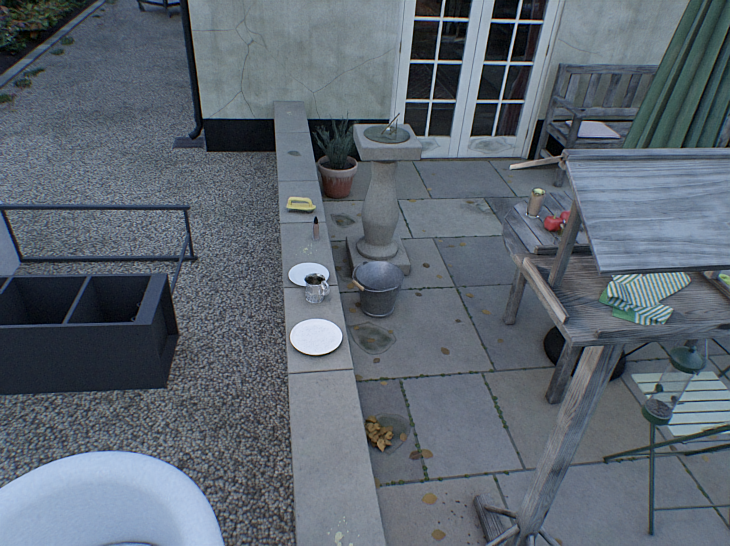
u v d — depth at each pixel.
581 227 2.778
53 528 1.327
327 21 4.253
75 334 2.301
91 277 2.562
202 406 2.475
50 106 5.355
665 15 4.644
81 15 8.425
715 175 1.040
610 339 1.102
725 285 1.243
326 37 4.321
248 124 4.633
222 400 2.510
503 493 2.318
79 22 8.119
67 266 3.269
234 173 4.418
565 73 4.663
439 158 5.148
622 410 2.739
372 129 3.198
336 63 4.450
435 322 3.204
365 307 3.185
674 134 2.165
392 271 3.245
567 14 4.510
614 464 2.473
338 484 1.686
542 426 2.625
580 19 4.550
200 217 3.824
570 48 4.682
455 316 3.261
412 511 2.227
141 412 2.428
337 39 4.342
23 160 4.371
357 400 1.964
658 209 0.987
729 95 2.069
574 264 1.315
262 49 4.300
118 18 8.557
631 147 2.326
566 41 4.641
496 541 1.874
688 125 2.119
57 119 5.101
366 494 1.665
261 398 2.533
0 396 2.456
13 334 2.267
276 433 2.379
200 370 2.653
